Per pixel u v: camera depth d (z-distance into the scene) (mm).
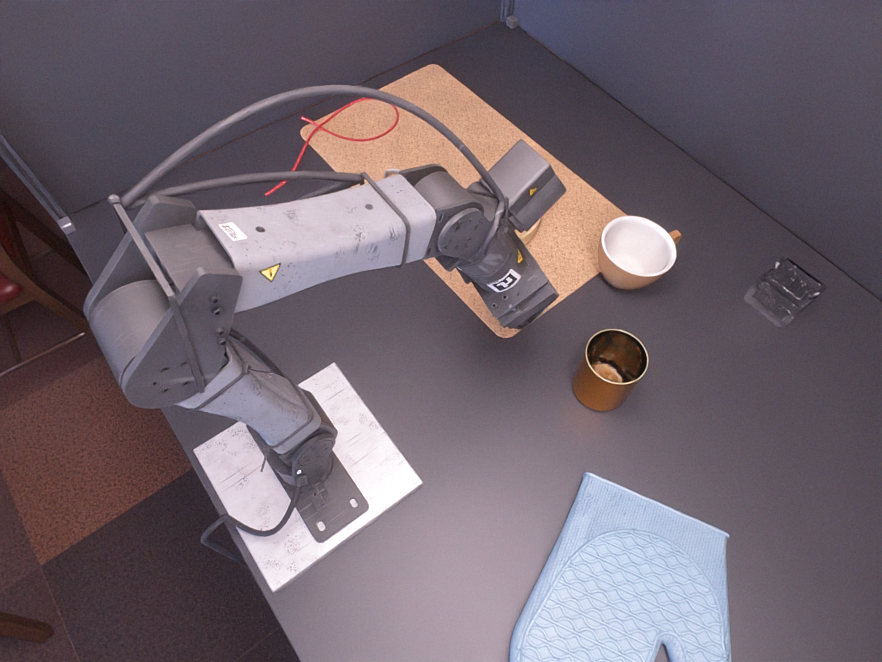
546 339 861
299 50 1011
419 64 1176
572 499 744
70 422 1682
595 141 1073
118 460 1629
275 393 529
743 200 1005
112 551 1508
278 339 854
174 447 1650
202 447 755
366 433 769
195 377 407
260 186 1004
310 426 594
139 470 1616
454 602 682
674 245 861
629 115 1110
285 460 622
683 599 662
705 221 980
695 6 900
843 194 867
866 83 764
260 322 868
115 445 1650
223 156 1038
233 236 380
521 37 1226
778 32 820
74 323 1572
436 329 867
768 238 964
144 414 1698
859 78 767
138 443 1654
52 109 834
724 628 649
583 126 1092
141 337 373
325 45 1035
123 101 888
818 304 900
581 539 695
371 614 674
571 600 660
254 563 700
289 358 839
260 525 708
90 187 954
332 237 417
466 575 697
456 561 704
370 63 1124
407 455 769
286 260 392
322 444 632
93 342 1814
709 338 866
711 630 647
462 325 871
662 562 682
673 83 1006
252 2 902
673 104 1029
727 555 713
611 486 728
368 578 693
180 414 793
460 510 735
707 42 915
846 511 742
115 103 883
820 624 676
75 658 1386
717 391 823
